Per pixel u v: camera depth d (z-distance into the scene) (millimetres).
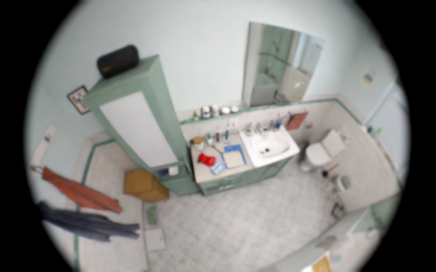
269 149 1391
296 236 1247
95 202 695
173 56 649
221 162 1164
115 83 381
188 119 1078
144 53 575
